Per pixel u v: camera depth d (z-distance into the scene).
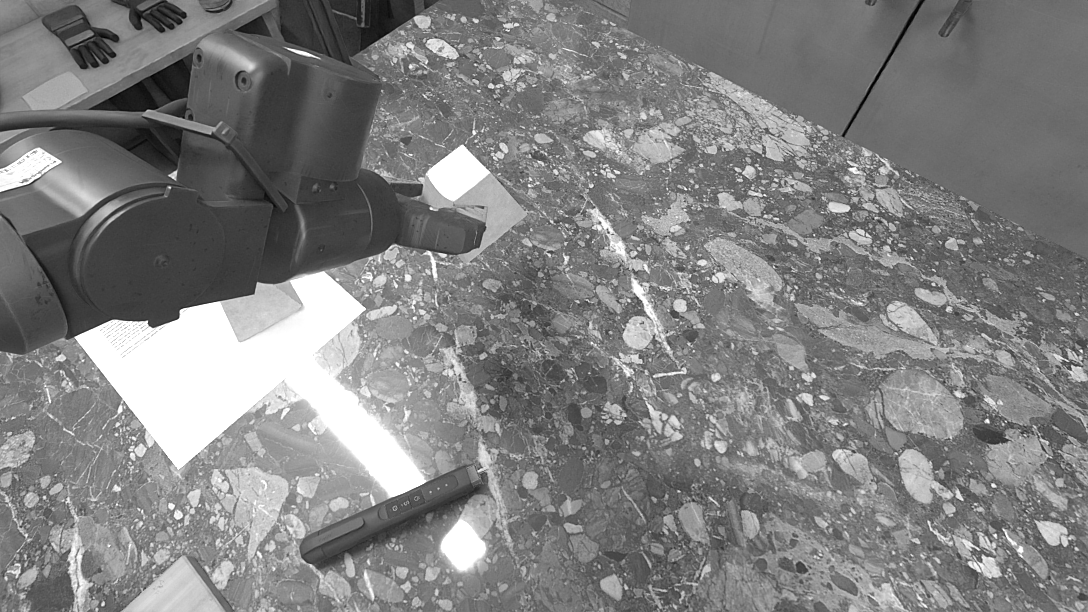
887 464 0.473
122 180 0.192
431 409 0.507
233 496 0.474
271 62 0.216
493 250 0.592
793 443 0.483
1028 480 0.463
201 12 1.598
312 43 2.052
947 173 0.815
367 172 0.327
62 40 1.510
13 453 0.497
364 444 0.493
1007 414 0.491
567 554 0.445
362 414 0.507
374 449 0.491
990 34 0.671
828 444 0.482
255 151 0.226
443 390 0.516
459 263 0.585
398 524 0.451
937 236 0.586
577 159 0.653
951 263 0.569
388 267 0.585
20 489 0.482
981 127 0.744
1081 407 0.492
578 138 0.669
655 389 0.511
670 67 0.728
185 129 0.215
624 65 0.732
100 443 0.500
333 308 0.562
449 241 0.343
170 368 0.534
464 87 0.719
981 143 0.757
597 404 0.505
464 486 0.453
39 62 1.506
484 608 0.428
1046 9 0.621
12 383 0.531
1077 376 0.506
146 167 0.207
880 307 0.546
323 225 0.271
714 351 0.528
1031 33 0.644
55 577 0.447
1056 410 0.491
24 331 0.176
